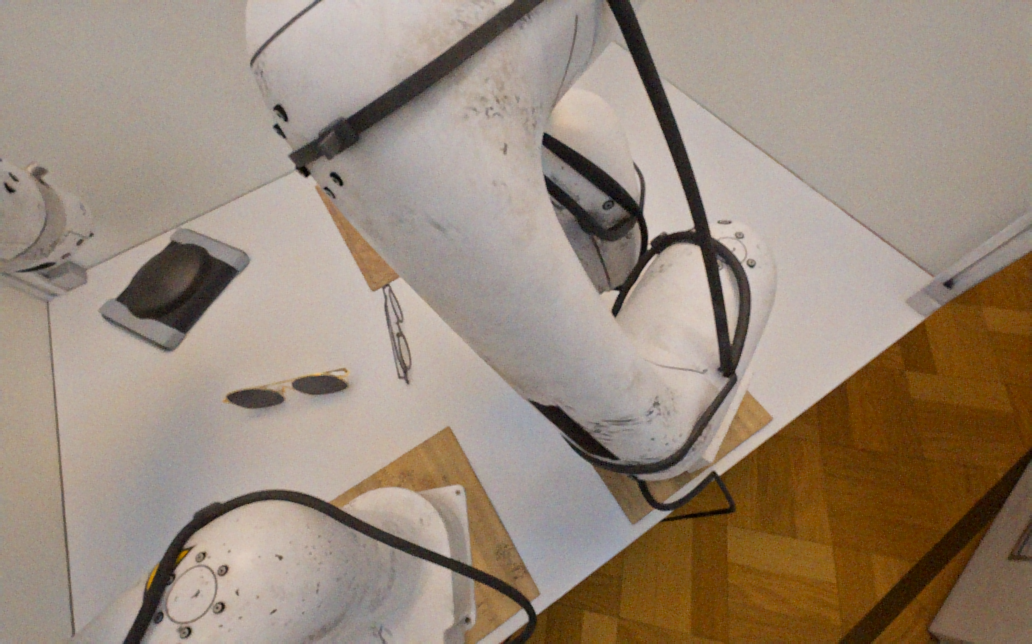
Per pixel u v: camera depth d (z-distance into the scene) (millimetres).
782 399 486
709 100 696
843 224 586
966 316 1294
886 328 514
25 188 272
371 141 101
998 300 1308
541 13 111
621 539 435
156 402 548
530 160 118
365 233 131
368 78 94
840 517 1082
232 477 496
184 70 548
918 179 498
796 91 566
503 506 458
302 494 229
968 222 477
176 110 574
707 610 1017
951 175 468
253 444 512
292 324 585
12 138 508
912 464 1123
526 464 476
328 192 121
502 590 253
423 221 113
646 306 238
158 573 185
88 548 473
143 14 491
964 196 468
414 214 112
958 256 504
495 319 136
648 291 246
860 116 516
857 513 1083
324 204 677
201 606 182
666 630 1006
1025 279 1332
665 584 1047
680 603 1027
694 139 681
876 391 1215
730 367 206
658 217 617
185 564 192
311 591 206
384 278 602
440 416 509
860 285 542
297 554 204
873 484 1109
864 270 551
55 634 423
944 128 452
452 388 524
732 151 663
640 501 442
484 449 487
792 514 1093
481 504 453
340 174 111
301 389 507
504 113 108
